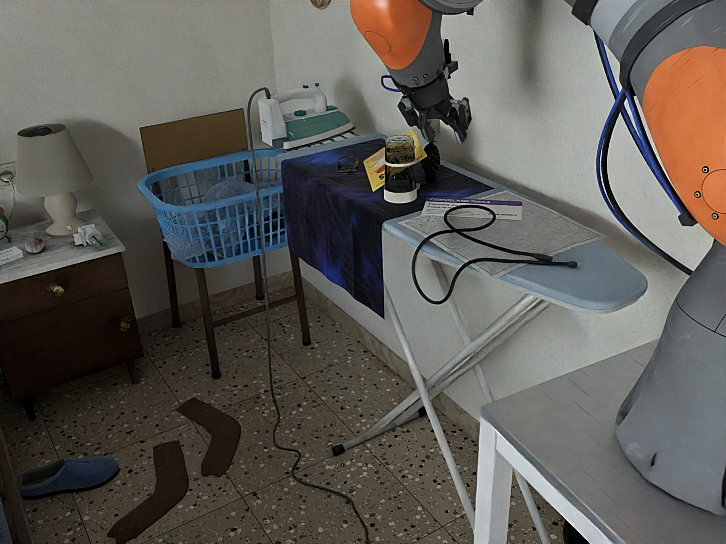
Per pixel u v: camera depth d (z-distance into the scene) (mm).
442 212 1550
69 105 2346
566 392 965
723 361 734
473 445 2190
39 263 2142
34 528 1962
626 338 1576
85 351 2312
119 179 2529
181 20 2432
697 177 644
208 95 2585
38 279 2140
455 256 1372
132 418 2357
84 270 2206
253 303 2982
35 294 2153
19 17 2173
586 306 1218
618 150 1449
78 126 2386
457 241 1427
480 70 1729
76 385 2526
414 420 2301
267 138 1981
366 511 1975
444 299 1385
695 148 642
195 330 2814
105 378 2557
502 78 1672
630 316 1548
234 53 2576
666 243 1415
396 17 1104
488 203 1585
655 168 735
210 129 2562
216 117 2557
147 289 2752
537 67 1570
